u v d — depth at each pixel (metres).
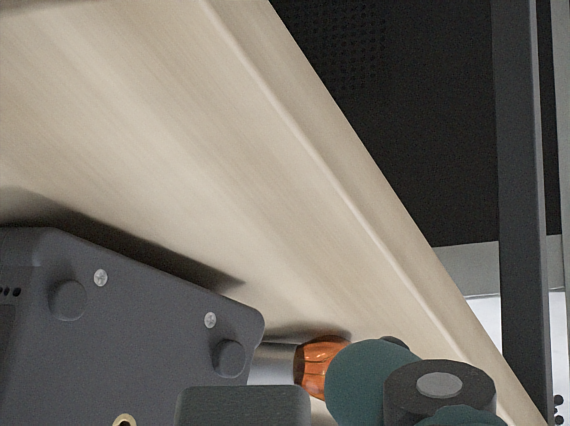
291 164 0.391
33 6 0.325
